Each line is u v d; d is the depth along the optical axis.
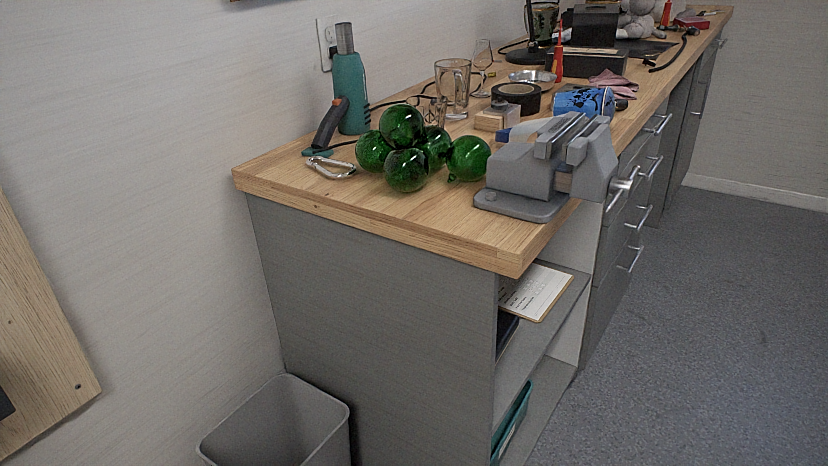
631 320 1.909
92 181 0.823
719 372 1.676
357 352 1.093
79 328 0.866
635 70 1.478
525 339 1.196
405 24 1.389
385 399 1.115
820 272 2.094
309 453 1.328
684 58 1.567
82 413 0.908
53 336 0.814
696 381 1.649
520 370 1.116
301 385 1.204
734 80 2.465
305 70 1.136
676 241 2.341
